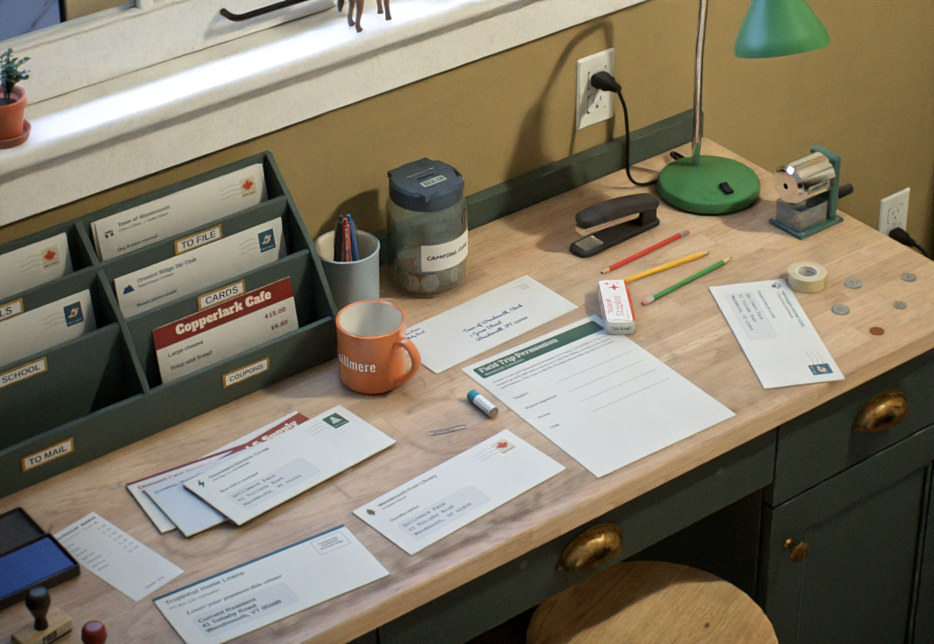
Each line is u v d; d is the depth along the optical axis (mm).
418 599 2478
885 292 2985
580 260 3065
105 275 2702
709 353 2863
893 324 2917
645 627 2872
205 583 2474
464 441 2703
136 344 2711
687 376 2818
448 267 2966
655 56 3275
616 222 3094
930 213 3865
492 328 2916
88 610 2439
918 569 3171
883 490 3044
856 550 3061
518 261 3065
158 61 2783
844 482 2962
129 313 2732
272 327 2821
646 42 3251
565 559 2647
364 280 2899
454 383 2810
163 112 2694
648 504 2714
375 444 2688
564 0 3091
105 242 2729
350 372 2781
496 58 3077
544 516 2574
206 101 2728
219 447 2698
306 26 2875
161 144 2758
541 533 2567
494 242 3109
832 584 3057
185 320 2742
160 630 2409
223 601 2447
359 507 2593
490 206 3151
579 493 2611
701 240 3108
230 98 2755
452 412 2756
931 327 2909
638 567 2971
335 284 2896
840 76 3562
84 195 2715
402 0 2941
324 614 2429
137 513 2588
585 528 2655
